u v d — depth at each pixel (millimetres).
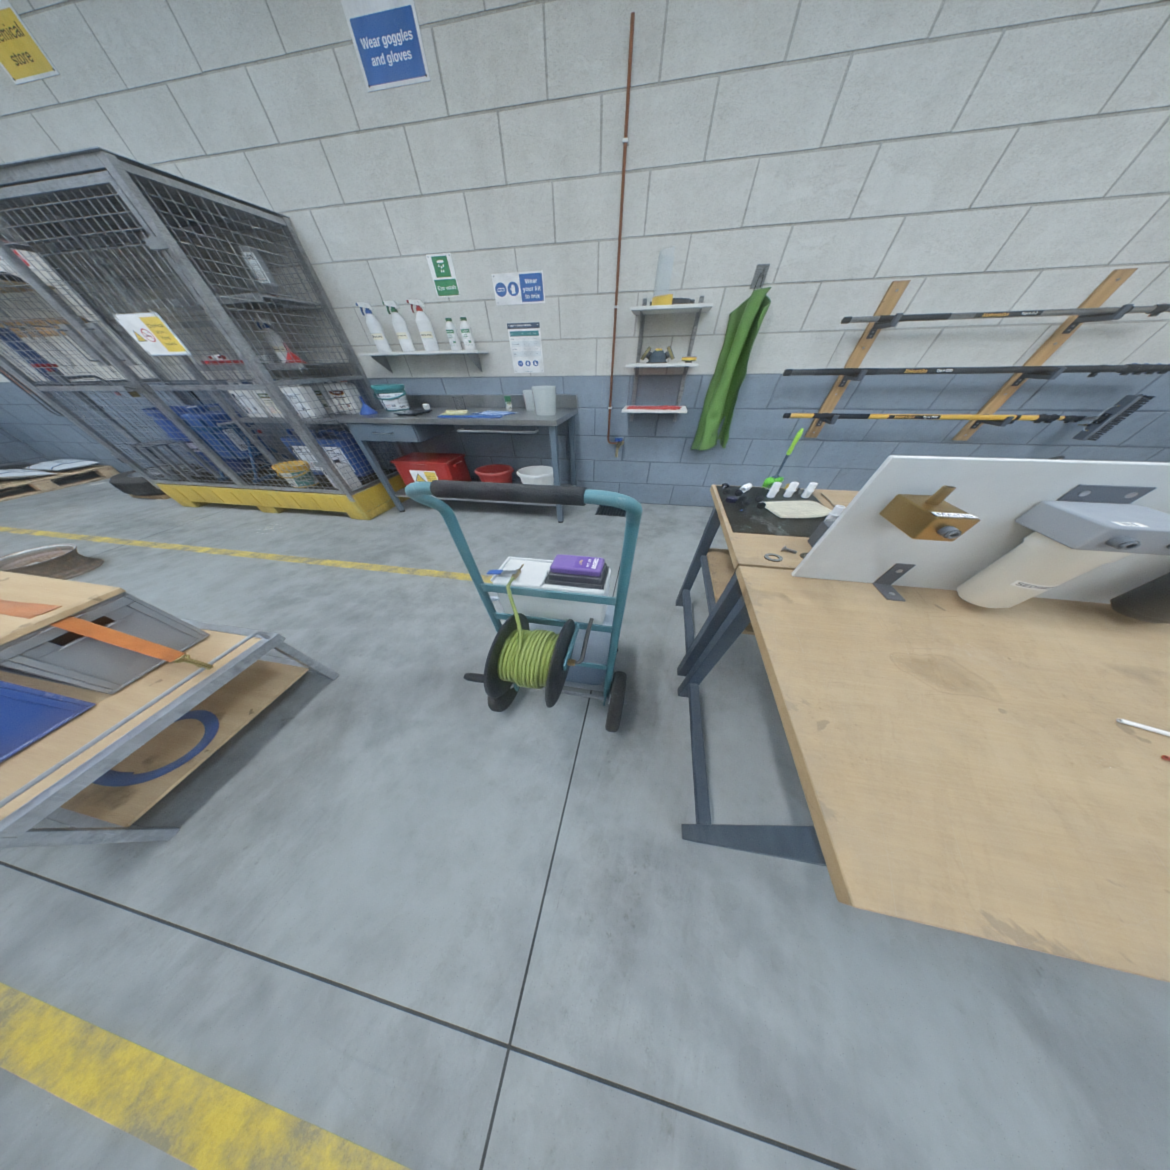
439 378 2213
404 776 968
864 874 273
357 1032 600
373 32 1222
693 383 1960
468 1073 563
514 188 1470
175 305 1771
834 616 540
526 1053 580
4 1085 561
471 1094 547
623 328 1808
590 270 1642
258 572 1932
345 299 1940
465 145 1398
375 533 2344
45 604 722
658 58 1163
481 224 1582
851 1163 495
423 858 808
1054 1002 614
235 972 661
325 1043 591
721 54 1137
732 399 1982
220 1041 594
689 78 1185
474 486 383
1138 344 1505
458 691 1213
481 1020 608
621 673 1047
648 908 728
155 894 761
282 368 1949
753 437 2147
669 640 1412
